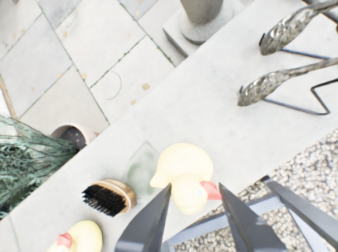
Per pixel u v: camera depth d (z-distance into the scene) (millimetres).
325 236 253
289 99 222
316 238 386
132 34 1016
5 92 1340
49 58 1230
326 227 251
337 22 223
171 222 249
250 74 242
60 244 217
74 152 697
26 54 1324
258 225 97
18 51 1364
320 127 207
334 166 553
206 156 178
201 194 138
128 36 1024
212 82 258
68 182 320
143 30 996
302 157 584
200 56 270
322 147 570
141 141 283
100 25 1111
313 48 221
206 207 236
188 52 776
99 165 303
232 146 236
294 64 226
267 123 226
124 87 982
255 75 239
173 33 815
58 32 1237
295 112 218
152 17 987
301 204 335
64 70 1162
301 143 211
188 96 267
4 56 1419
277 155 218
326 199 548
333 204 541
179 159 169
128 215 272
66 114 1099
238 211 110
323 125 206
